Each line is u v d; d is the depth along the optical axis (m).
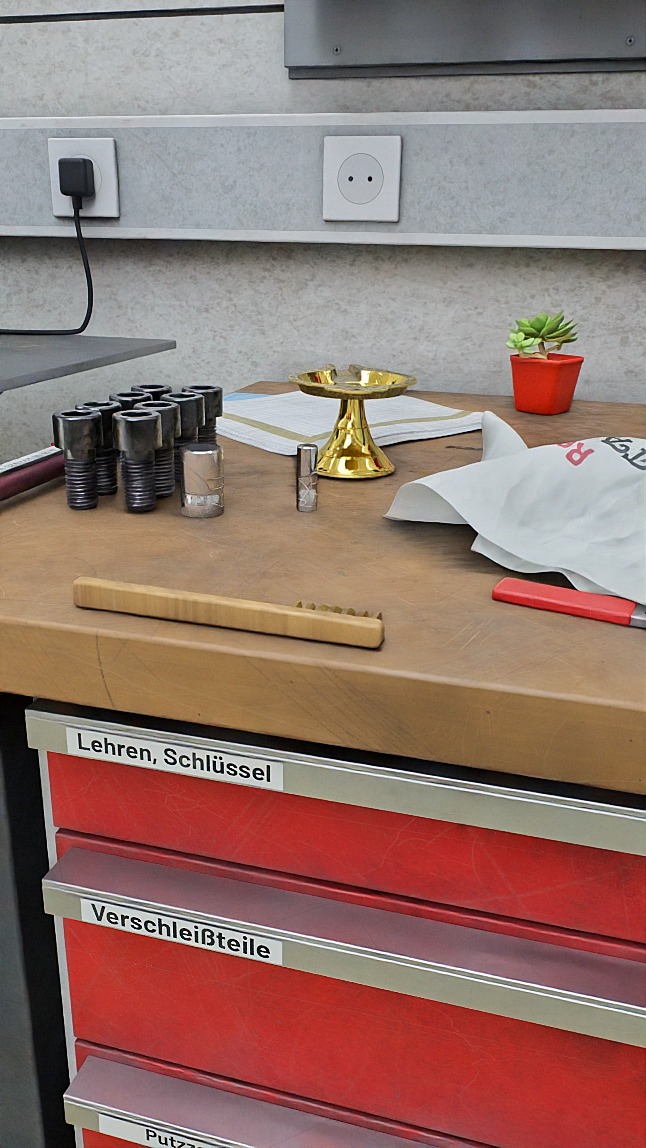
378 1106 0.517
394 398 0.982
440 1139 0.513
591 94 0.968
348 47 0.998
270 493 0.644
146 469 0.583
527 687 0.372
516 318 1.059
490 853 0.446
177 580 0.479
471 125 0.960
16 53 1.117
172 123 1.041
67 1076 0.655
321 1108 0.530
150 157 1.060
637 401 1.053
